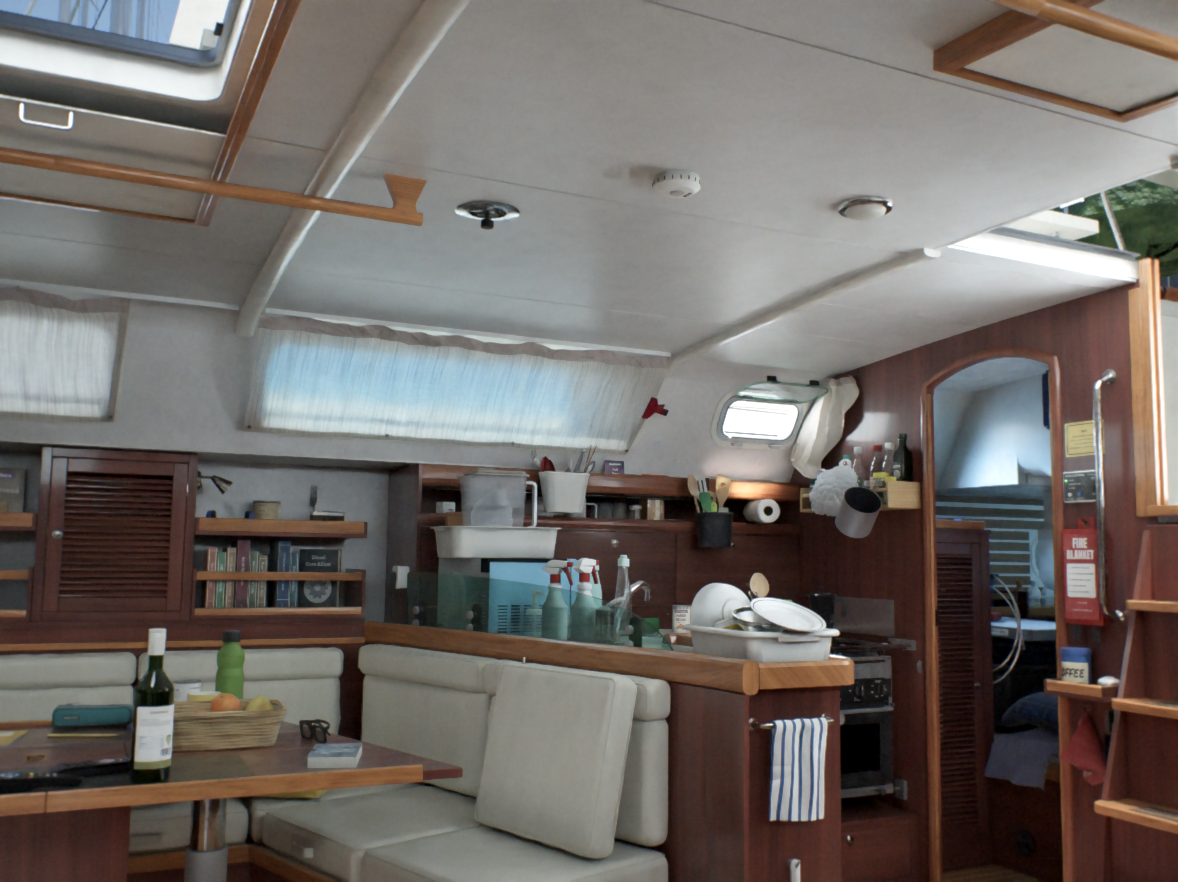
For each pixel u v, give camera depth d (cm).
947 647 419.7
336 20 170.0
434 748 333.9
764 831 258.9
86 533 375.0
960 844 414.0
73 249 284.6
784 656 266.0
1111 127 206.9
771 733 259.2
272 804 315.5
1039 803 402.8
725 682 258.4
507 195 249.4
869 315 357.4
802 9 163.4
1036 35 163.6
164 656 349.0
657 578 427.5
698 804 265.1
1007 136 212.0
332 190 241.1
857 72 184.9
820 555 446.8
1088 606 323.6
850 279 314.3
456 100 199.3
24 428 338.0
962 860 413.8
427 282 316.6
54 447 348.9
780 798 256.0
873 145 218.0
